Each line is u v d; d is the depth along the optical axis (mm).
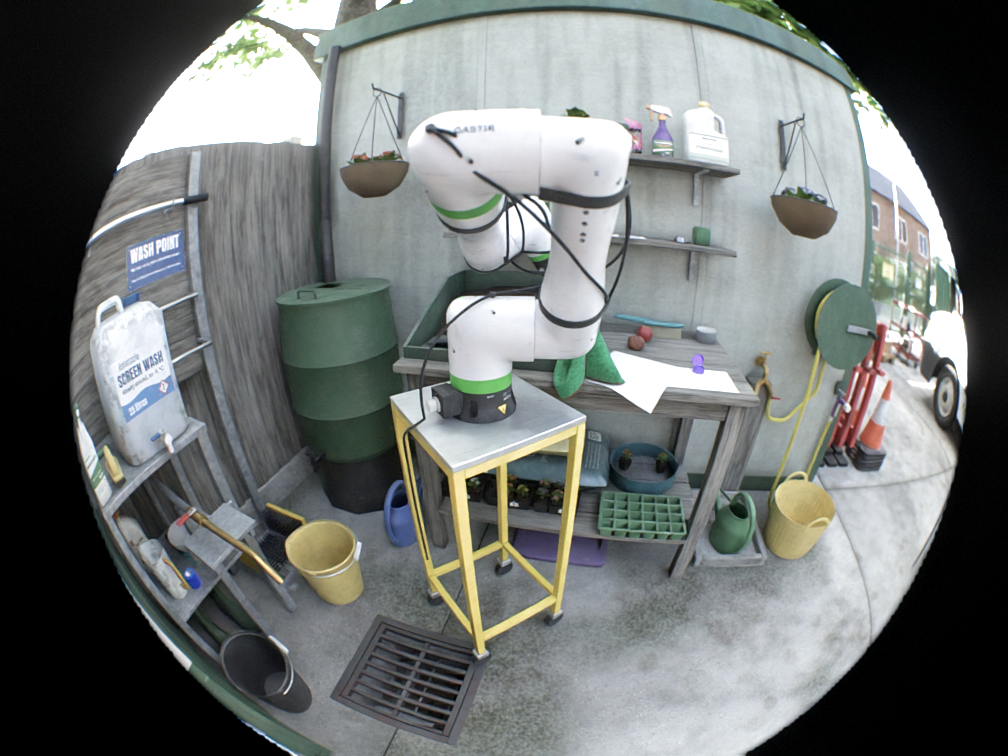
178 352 1015
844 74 743
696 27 1024
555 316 706
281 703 598
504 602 1300
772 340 1523
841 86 851
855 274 1279
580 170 444
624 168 456
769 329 1509
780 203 1078
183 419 746
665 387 1062
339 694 819
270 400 1653
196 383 1181
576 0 1064
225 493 878
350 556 1166
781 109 1096
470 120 414
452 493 721
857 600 914
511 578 1414
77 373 446
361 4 2495
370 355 1477
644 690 892
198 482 1168
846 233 1224
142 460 577
